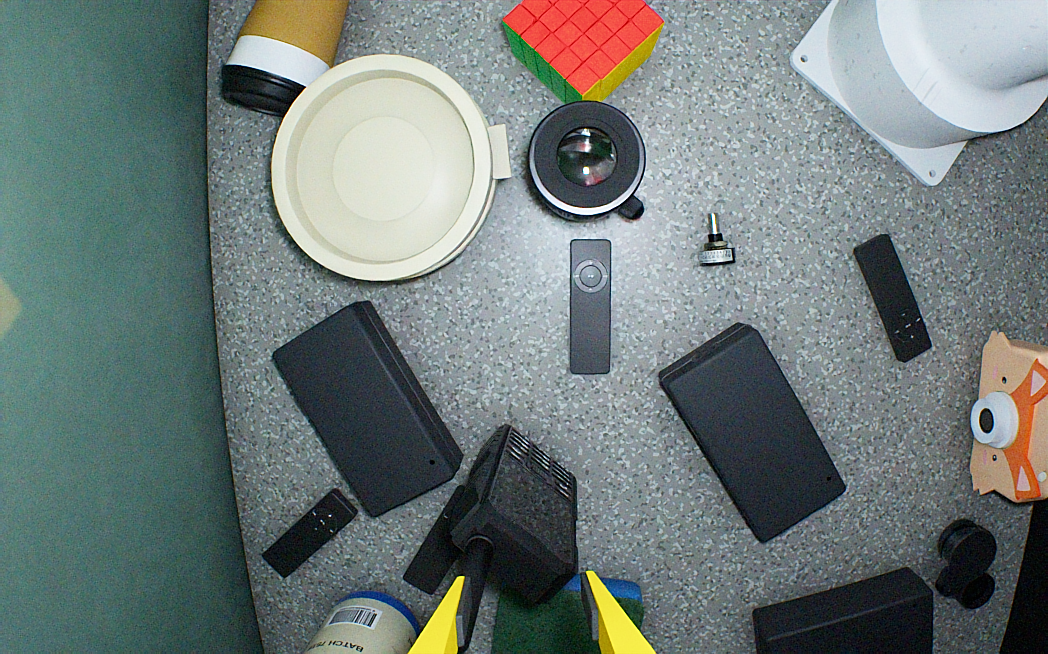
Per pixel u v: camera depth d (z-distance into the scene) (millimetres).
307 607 425
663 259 377
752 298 375
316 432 409
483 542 257
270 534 421
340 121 316
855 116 352
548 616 374
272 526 420
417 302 394
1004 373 335
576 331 378
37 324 248
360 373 362
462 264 389
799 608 377
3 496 219
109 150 299
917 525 379
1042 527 1244
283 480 415
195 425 380
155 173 342
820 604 374
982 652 383
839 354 373
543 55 311
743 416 345
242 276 403
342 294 397
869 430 376
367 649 348
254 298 403
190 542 361
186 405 371
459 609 165
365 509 412
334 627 366
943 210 357
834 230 366
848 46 320
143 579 309
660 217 375
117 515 295
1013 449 321
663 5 361
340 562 418
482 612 412
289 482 415
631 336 384
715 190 370
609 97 370
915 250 362
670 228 375
